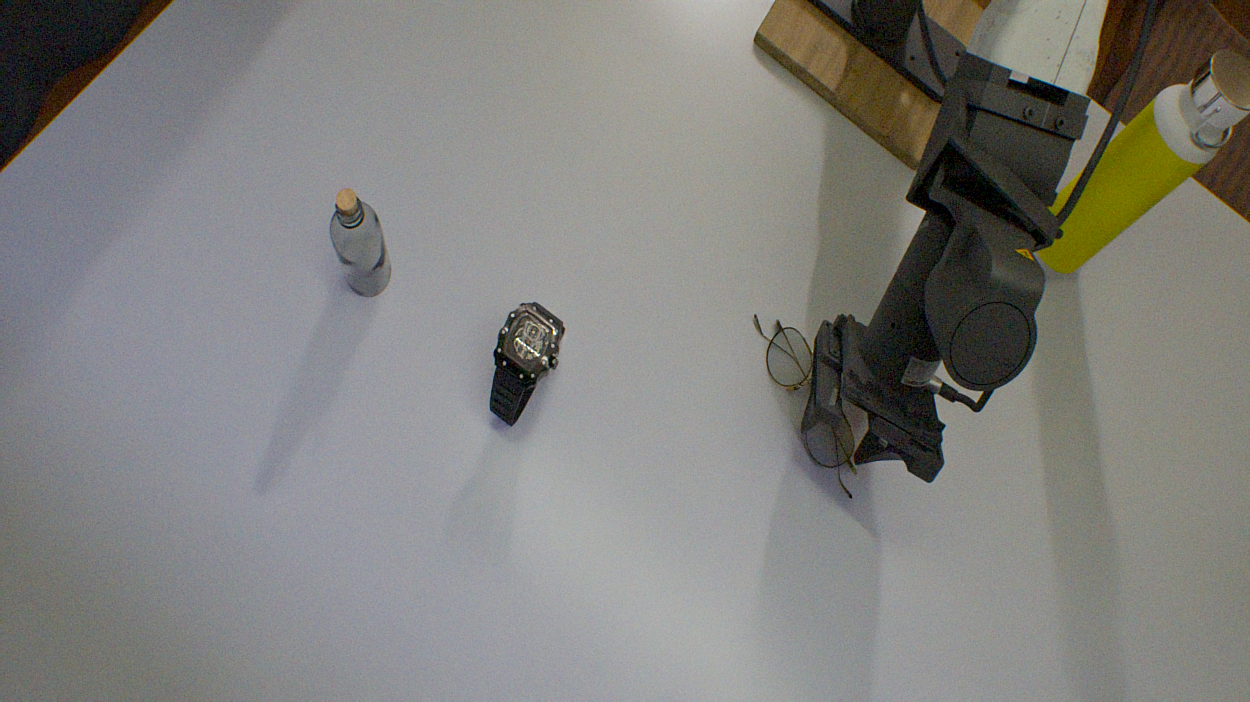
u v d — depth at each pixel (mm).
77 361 595
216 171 661
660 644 611
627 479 645
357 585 584
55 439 576
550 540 619
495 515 617
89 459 576
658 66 778
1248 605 715
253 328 627
